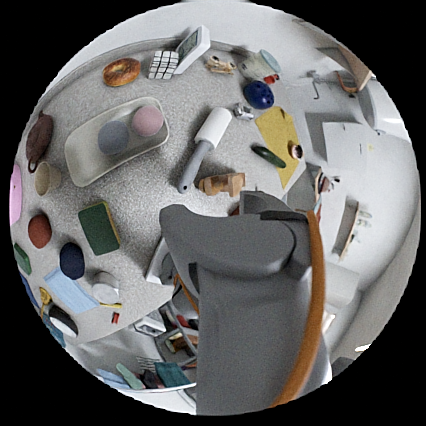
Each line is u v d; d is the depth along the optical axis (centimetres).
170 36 9.5
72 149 11.8
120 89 14.1
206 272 5.8
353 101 34.4
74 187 14.5
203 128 24.2
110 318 20.4
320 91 57.6
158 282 27.6
